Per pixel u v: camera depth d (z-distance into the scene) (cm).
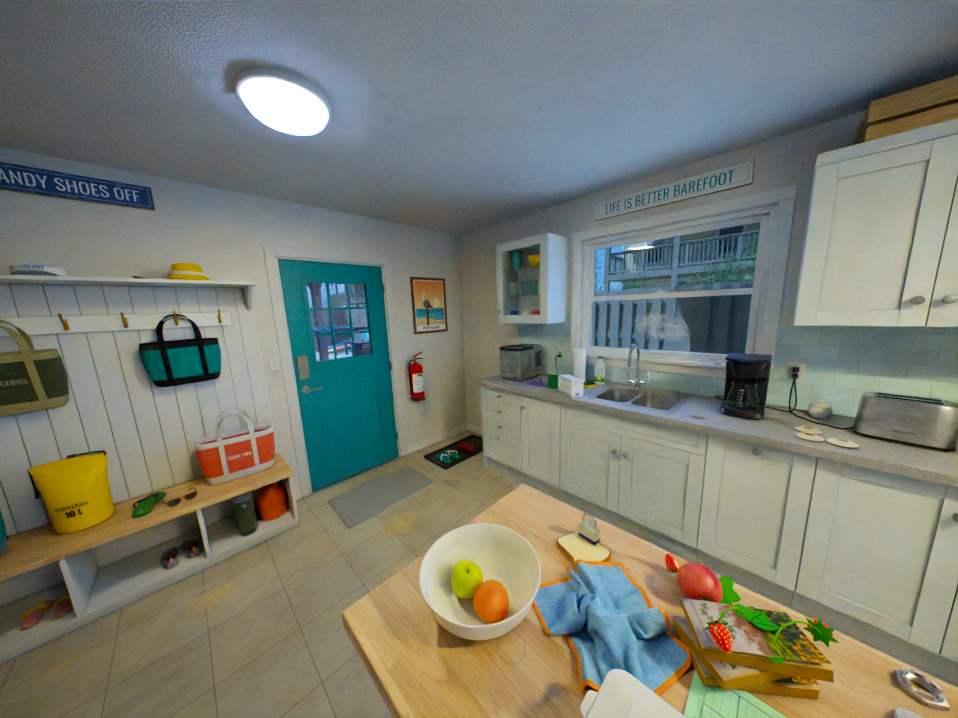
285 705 122.5
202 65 105.7
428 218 290.2
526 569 70.3
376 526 223.3
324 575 183.0
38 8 84.7
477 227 328.7
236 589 175.8
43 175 157.1
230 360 218.3
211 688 129.1
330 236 258.6
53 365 158.8
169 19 89.1
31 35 92.5
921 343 144.3
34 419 162.5
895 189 124.6
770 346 180.6
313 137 151.0
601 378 247.5
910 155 120.6
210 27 92.1
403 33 96.4
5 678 135.6
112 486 184.3
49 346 163.6
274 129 143.4
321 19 90.9
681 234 212.3
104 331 176.4
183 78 111.1
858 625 137.3
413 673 54.5
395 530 218.5
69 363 168.8
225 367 216.7
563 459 229.3
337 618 156.8
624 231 228.2
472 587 65.5
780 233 170.8
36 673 137.1
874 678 51.3
